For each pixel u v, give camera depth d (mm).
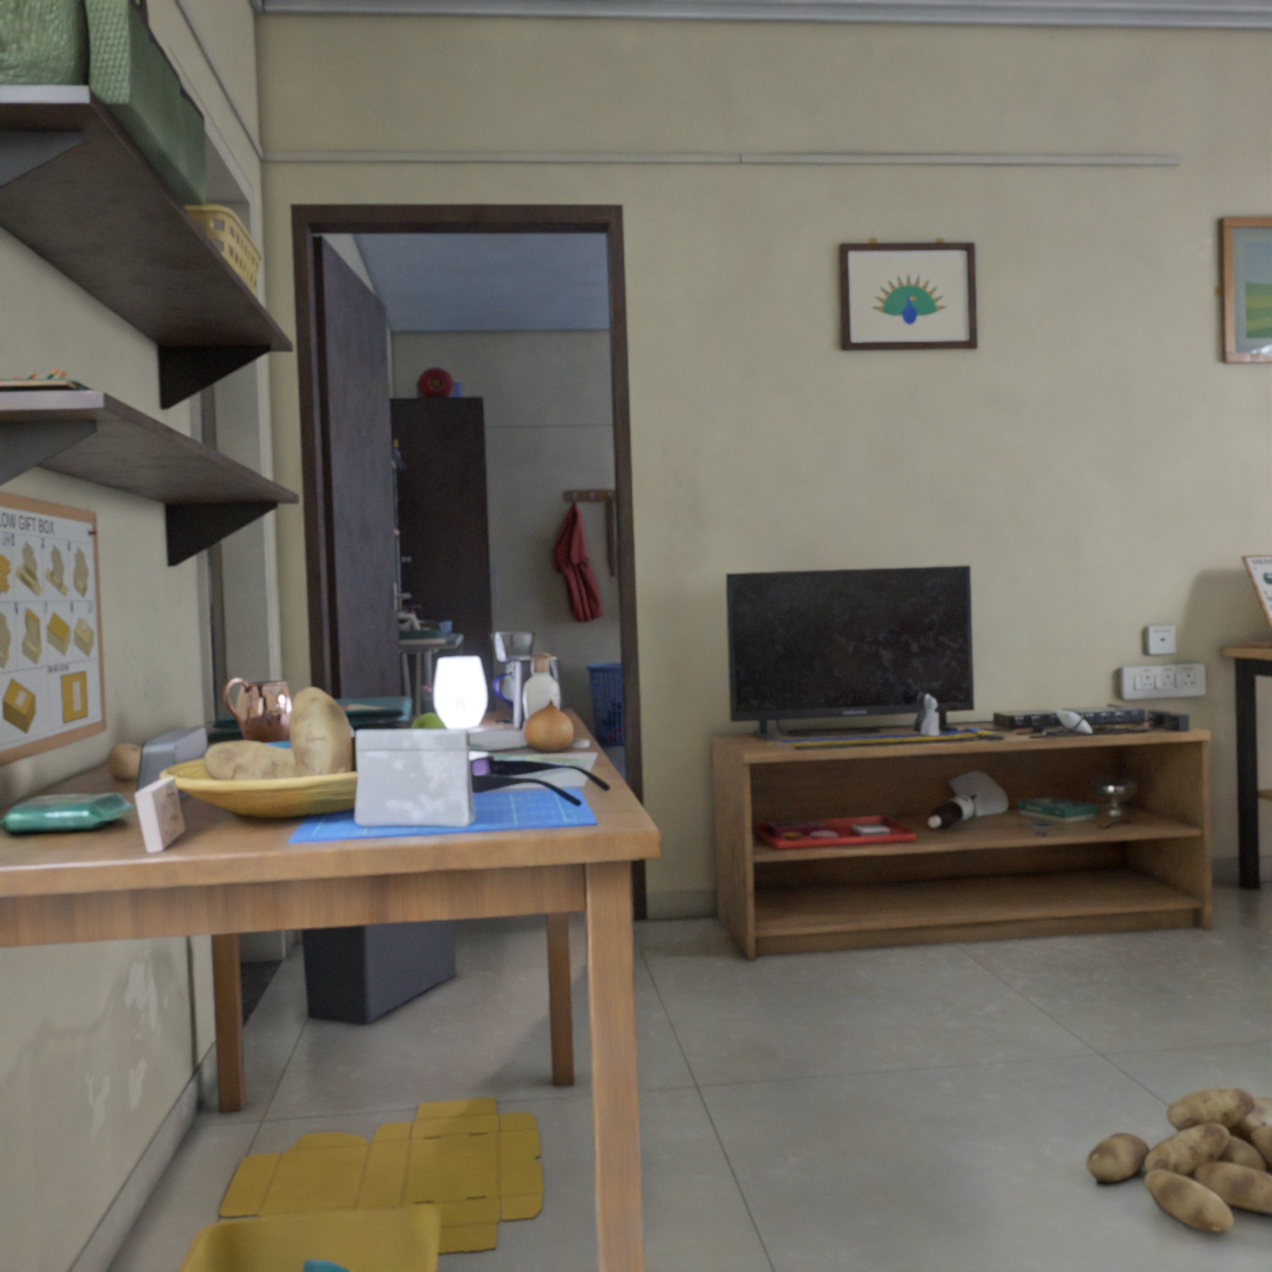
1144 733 3273
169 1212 1949
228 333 2194
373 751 1216
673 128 3544
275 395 3440
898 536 3649
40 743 1590
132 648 2045
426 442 6598
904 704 3507
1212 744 3775
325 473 3612
